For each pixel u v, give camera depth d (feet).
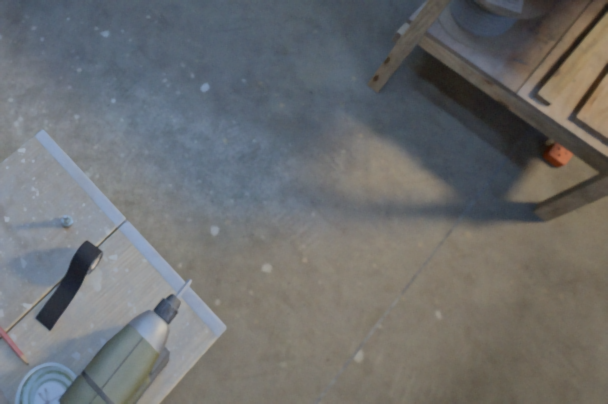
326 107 5.827
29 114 5.867
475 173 5.443
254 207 5.331
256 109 5.834
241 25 6.353
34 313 2.610
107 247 2.750
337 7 6.445
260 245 5.157
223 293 4.961
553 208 5.022
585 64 4.789
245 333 4.800
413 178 5.433
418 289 4.939
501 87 4.819
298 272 5.033
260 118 5.783
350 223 5.236
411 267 5.031
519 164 5.477
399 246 5.123
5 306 2.628
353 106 5.826
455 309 4.853
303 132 5.696
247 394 4.577
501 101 4.906
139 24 6.392
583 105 4.630
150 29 6.355
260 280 5.007
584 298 4.871
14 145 5.699
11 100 5.952
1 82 6.062
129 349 1.870
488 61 4.897
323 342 4.751
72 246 2.756
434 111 5.776
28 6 6.552
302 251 5.122
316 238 5.176
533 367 4.623
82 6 6.534
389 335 4.765
